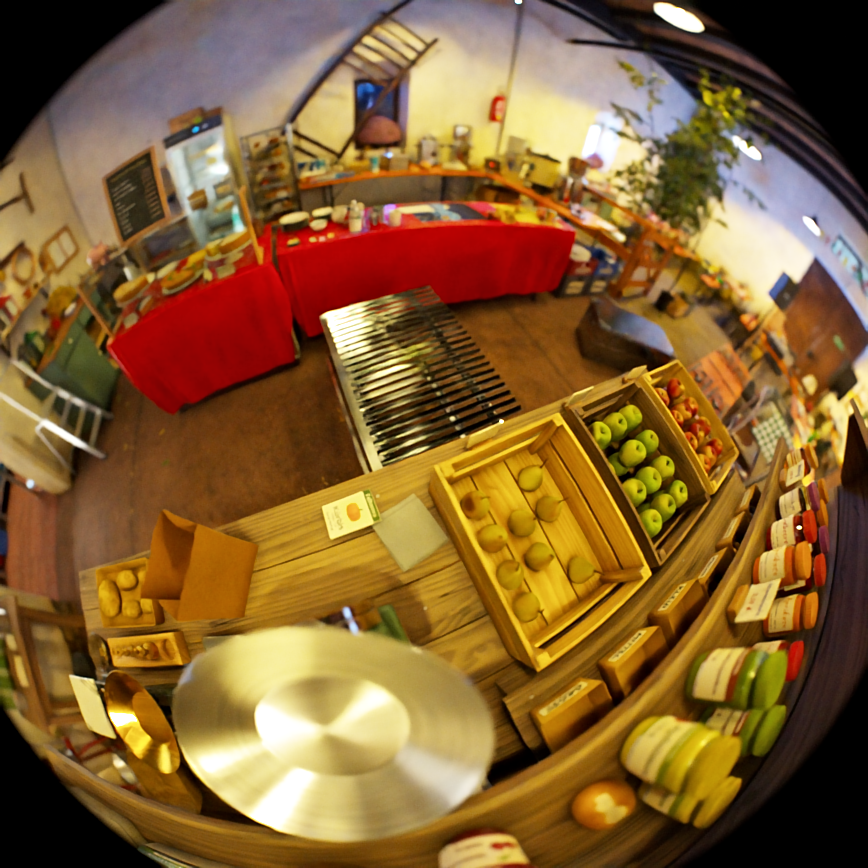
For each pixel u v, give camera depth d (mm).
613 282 2584
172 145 936
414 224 1427
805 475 270
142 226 610
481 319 2136
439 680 201
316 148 2070
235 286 1081
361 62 1231
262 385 1710
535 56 1281
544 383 1860
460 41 1116
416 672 209
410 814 110
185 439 1477
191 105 844
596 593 498
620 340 1782
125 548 1068
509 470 661
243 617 456
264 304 1244
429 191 3124
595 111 2074
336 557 546
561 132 2505
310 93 1339
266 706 196
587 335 1976
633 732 145
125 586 388
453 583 537
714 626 202
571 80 1596
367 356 1259
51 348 783
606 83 1507
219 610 379
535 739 282
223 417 1576
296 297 1461
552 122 2336
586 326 1991
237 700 181
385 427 1087
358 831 86
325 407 1655
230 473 1407
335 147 2150
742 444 1210
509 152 2265
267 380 1732
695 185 1263
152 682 306
